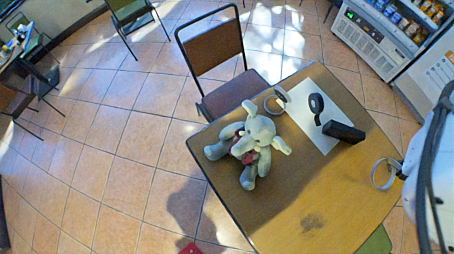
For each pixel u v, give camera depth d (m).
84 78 1.728
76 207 1.196
